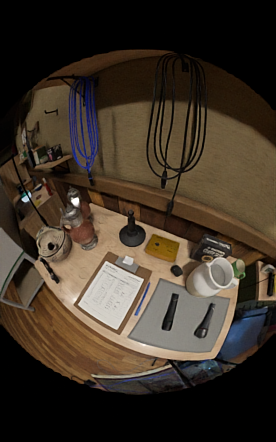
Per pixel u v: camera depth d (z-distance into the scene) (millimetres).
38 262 390
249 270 402
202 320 260
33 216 746
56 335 441
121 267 438
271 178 146
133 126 284
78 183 590
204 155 261
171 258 428
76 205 439
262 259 340
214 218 347
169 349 184
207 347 148
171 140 277
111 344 567
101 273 411
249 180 217
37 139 435
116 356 443
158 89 144
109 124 301
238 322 535
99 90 168
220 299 311
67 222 354
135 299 346
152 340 222
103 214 661
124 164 423
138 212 598
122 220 630
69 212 338
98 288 364
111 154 409
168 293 363
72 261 435
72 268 411
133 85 145
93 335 616
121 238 518
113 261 455
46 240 349
